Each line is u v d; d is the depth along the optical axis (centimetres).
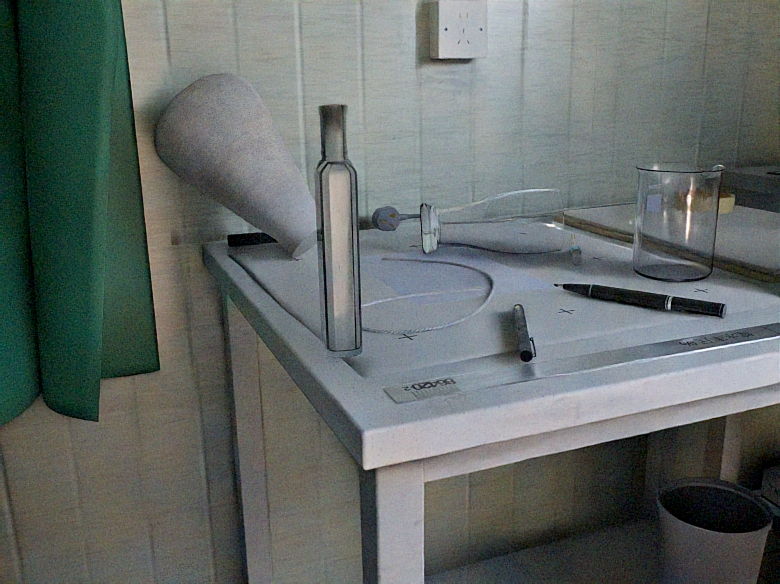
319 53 115.6
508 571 140.1
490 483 147.3
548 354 67.0
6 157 100.0
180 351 118.8
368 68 118.9
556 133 134.0
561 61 131.0
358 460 54.7
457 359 65.7
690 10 138.0
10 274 101.3
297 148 117.9
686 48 139.7
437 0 117.2
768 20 144.9
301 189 101.0
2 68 98.1
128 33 105.4
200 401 122.0
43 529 117.7
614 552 145.0
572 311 78.1
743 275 90.9
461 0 118.3
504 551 152.7
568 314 77.1
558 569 140.4
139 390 117.9
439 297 83.8
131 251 112.2
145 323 115.0
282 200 99.2
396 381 61.8
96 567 122.3
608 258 99.7
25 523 116.5
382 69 119.8
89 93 92.6
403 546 60.4
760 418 170.6
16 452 113.4
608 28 132.8
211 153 97.9
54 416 114.2
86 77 92.1
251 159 98.3
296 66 114.9
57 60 92.0
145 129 109.2
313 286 89.4
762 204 141.3
